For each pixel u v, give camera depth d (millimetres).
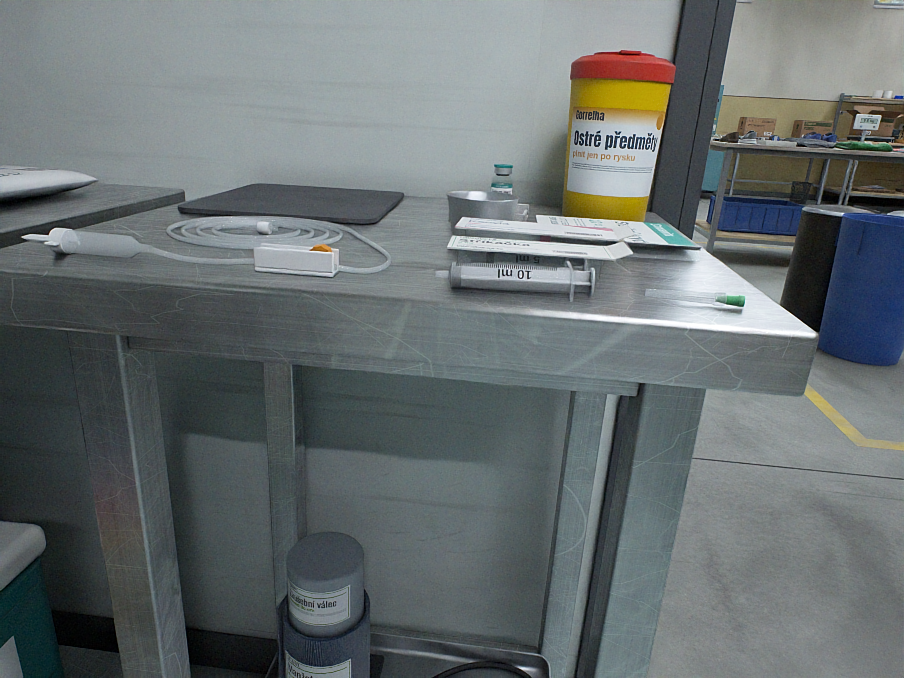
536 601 991
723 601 1331
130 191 691
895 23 8443
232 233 505
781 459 1918
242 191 703
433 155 781
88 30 776
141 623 518
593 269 375
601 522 918
